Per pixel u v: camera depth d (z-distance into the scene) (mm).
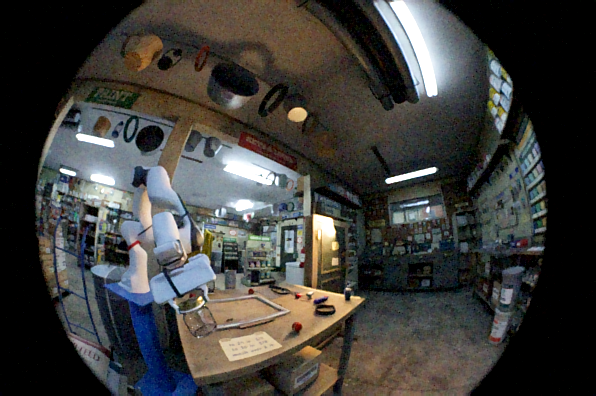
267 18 529
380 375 611
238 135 1774
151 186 428
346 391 534
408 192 3432
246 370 233
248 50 841
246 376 456
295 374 498
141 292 468
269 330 444
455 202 2355
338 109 1572
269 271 4481
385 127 1720
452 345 488
